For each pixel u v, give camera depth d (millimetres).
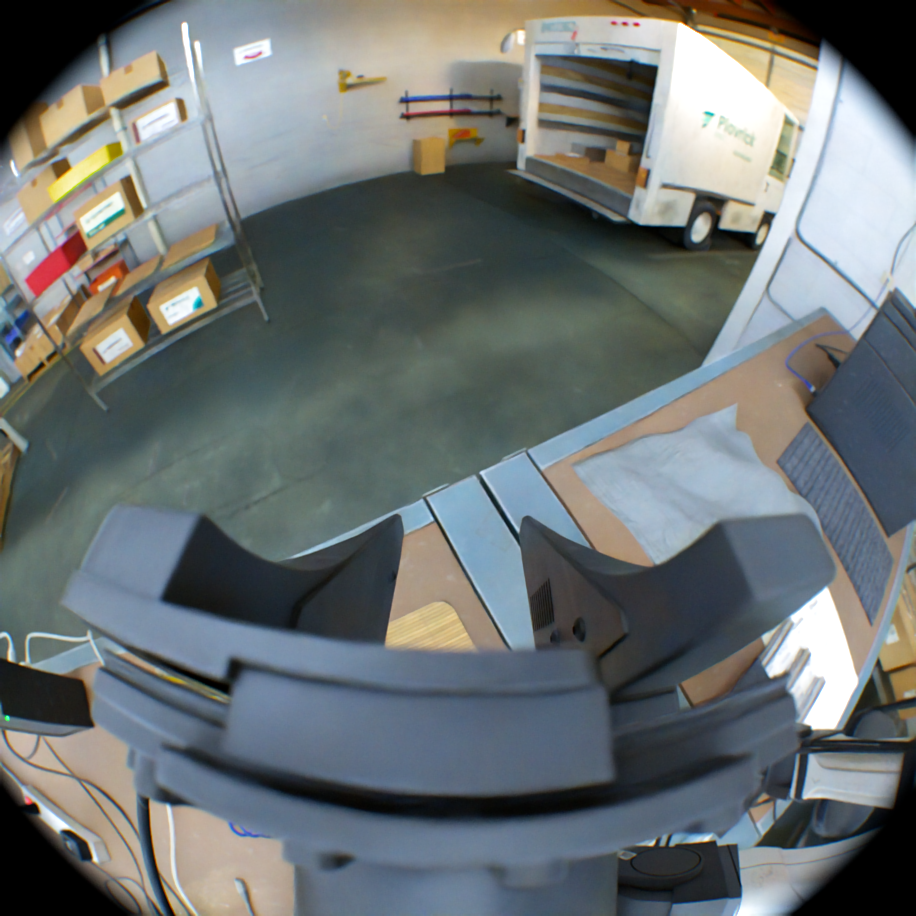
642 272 2575
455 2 1966
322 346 2002
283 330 2113
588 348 1985
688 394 611
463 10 2120
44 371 2313
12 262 1500
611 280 2447
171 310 1746
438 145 3804
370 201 3482
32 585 1075
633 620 52
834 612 361
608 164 3157
